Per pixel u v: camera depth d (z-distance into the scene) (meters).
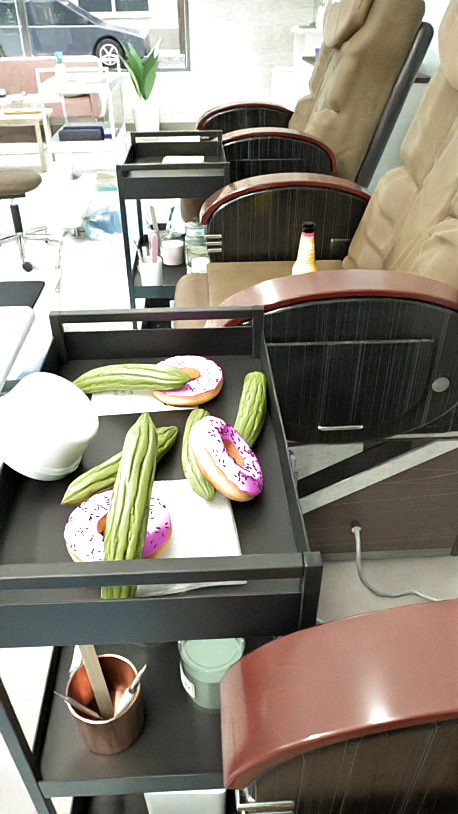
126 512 0.518
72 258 2.579
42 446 0.642
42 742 0.751
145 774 0.719
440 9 2.992
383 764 0.455
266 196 1.581
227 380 0.880
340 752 0.439
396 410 1.109
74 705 0.706
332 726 0.425
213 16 6.094
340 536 1.503
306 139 2.153
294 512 0.618
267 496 0.677
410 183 1.413
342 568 1.562
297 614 0.524
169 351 0.932
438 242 1.142
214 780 0.701
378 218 1.467
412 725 0.418
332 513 1.455
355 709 0.428
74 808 0.906
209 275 1.570
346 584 1.520
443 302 1.002
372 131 2.268
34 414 0.632
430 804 0.503
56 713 0.782
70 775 0.718
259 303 0.997
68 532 0.577
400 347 1.032
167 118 6.627
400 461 1.359
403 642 0.459
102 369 0.823
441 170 1.281
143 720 0.769
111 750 0.731
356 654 0.461
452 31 1.230
